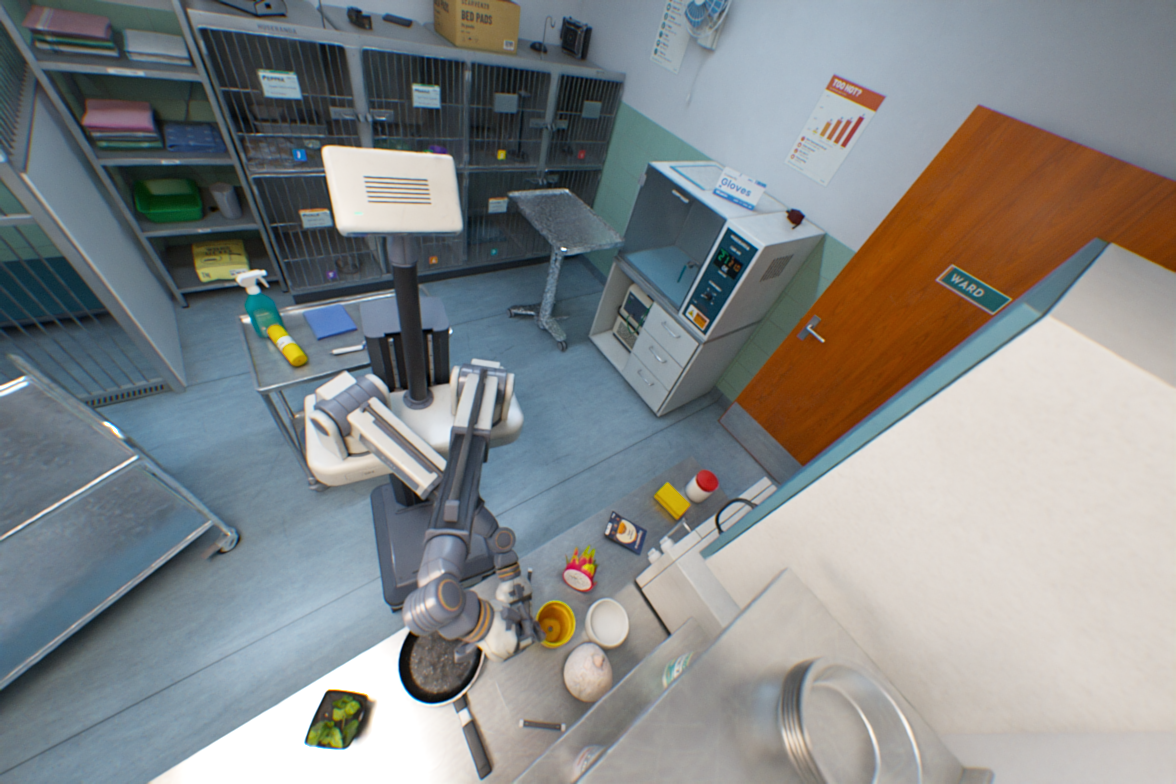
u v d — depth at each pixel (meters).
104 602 1.390
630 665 1.079
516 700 0.975
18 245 2.315
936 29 1.654
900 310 1.914
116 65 1.775
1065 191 1.423
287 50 2.350
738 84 2.335
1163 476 0.324
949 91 1.677
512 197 2.573
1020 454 0.389
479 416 0.942
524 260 3.711
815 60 2.010
